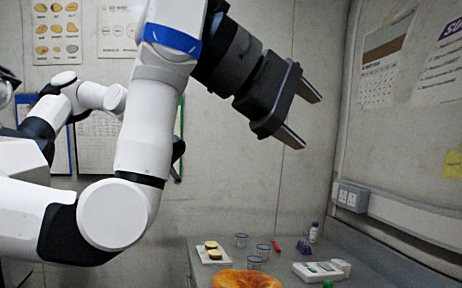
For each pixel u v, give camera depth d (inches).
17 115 47.54
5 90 19.03
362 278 37.99
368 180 43.28
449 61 31.09
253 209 54.83
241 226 55.64
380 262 38.84
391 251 36.74
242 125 50.60
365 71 42.53
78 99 32.96
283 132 16.56
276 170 53.02
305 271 37.22
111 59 46.82
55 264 12.77
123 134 13.53
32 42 45.36
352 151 47.16
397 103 36.52
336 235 49.92
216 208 54.43
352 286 35.96
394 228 37.74
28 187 12.14
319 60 48.19
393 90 37.10
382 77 39.00
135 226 12.16
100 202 11.62
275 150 52.04
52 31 44.99
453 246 28.27
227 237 52.97
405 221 34.09
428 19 33.80
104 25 45.23
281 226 56.02
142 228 12.27
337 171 52.01
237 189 53.63
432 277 30.39
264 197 54.29
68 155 49.71
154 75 12.95
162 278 57.84
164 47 12.15
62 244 11.69
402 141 35.94
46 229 11.51
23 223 11.51
